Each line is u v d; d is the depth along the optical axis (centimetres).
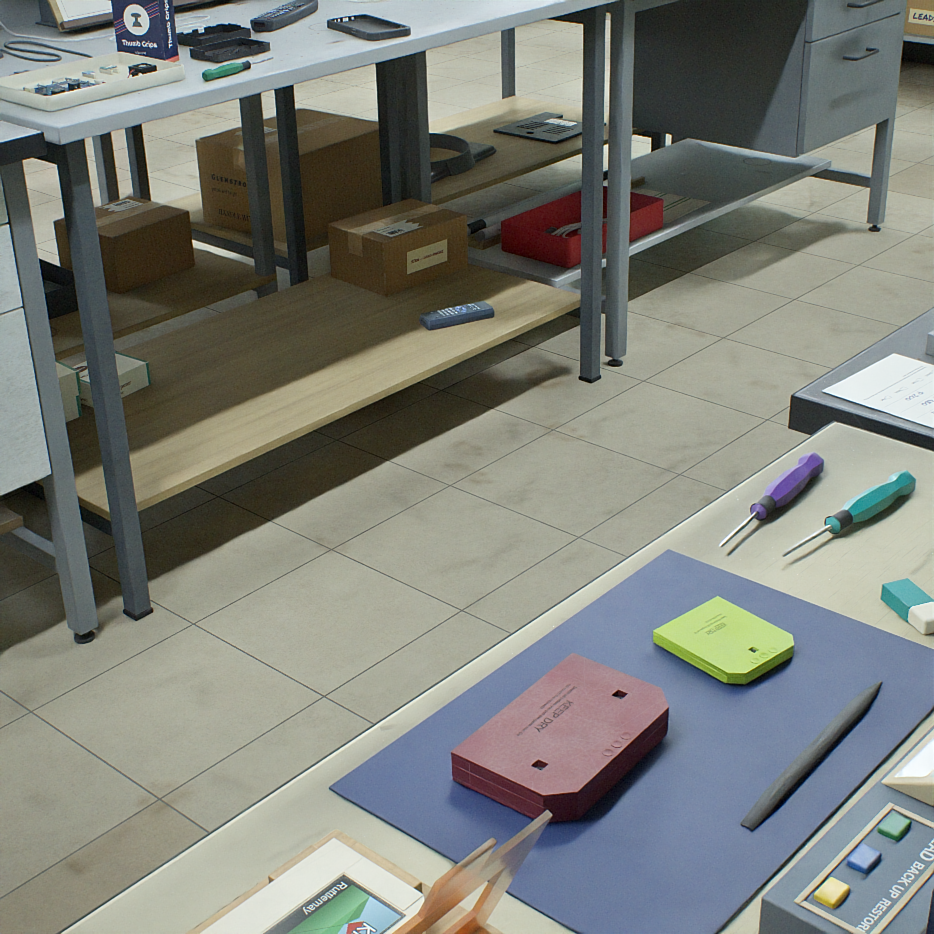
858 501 100.9
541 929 69.2
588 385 316.3
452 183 385.6
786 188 433.9
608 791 77.3
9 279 205.3
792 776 77.3
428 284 321.0
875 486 103.0
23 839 195.2
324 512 270.6
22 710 220.1
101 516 237.7
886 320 343.5
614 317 318.9
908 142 472.8
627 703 80.7
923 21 534.5
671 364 324.8
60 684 225.7
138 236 325.9
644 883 71.3
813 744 79.6
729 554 98.3
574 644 89.2
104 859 191.5
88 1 256.3
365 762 79.9
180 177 460.7
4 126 202.1
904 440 114.4
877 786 69.4
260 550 259.3
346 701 219.9
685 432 295.3
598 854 73.2
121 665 229.7
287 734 213.3
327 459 289.2
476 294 314.9
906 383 121.1
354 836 75.2
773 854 72.8
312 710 218.2
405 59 333.0
